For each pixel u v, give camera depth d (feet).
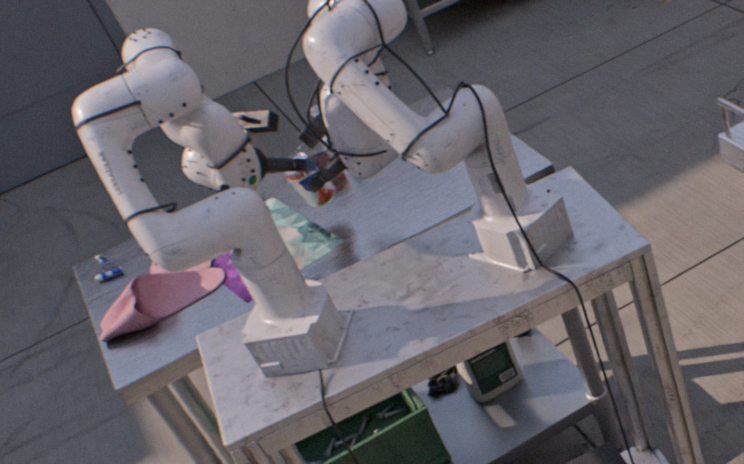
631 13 14.417
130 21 14.447
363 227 6.254
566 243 5.469
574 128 12.334
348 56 4.675
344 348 5.224
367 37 4.794
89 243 12.981
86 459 9.721
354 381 5.005
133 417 10.045
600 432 8.436
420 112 7.251
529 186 5.506
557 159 11.880
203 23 14.949
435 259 5.642
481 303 5.243
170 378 5.712
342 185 6.713
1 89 14.048
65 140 14.776
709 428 8.192
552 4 15.297
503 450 7.492
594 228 5.514
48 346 11.377
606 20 14.434
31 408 10.558
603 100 12.694
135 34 4.807
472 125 4.882
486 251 5.457
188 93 4.678
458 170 6.510
